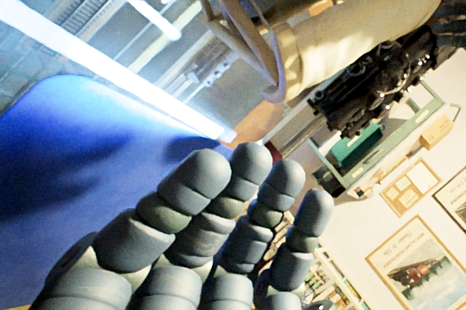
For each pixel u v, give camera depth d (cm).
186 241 8.2
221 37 24.7
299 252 10.8
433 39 48.0
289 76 18.3
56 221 34.5
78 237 39.1
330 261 229.0
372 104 49.3
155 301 7.2
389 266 220.2
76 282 5.7
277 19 27.5
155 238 6.6
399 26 23.1
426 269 215.2
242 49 22.8
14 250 33.8
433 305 212.1
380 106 55.4
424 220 219.3
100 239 6.3
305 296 202.9
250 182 8.7
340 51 20.4
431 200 219.7
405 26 23.5
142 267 6.8
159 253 7.0
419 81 55.3
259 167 8.6
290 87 19.5
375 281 221.6
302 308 12.1
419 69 54.5
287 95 20.4
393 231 222.6
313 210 10.7
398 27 23.1
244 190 8.6
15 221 30.9
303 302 13.0
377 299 220.1
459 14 34.0
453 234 214.7
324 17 16.9
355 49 21.3
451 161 219.6
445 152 221.0
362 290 222.7
